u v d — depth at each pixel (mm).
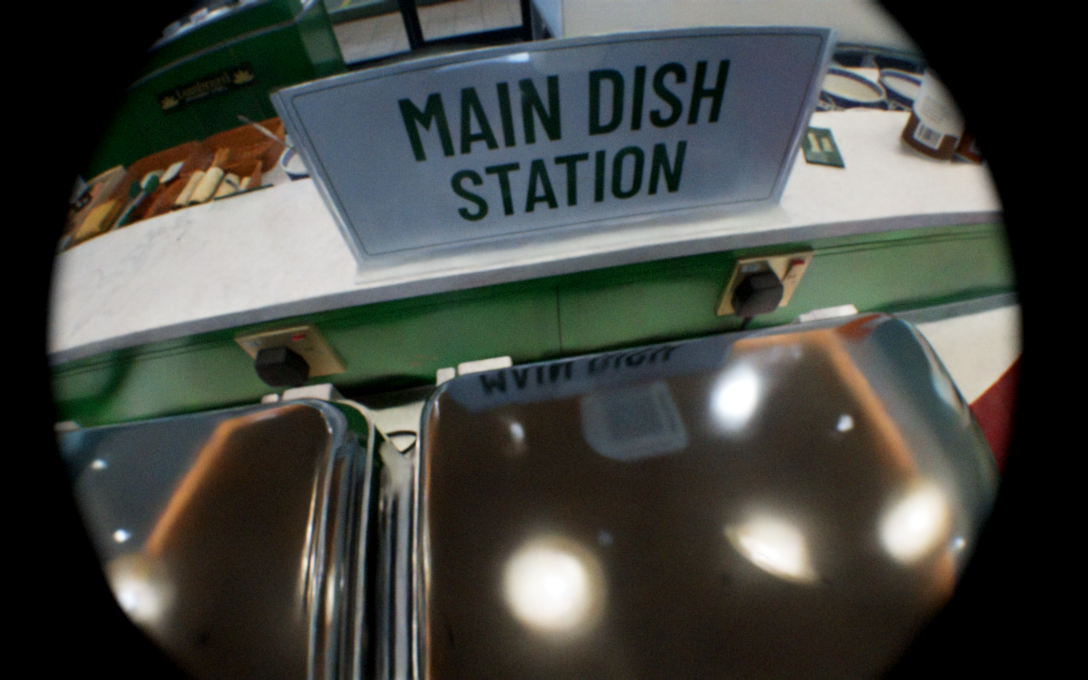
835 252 438
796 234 397
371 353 483
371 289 390
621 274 429
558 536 236
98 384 461
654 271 432
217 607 223
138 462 284
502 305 444
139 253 469
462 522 245
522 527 241
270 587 229
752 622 201
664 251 396
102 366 435
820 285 482
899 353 283
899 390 266
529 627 210
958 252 459
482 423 282
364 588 269
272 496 263
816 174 434
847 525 222
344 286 391
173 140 2129
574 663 199
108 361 431
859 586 202
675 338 534
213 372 473
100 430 303
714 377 287
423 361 508
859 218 388
